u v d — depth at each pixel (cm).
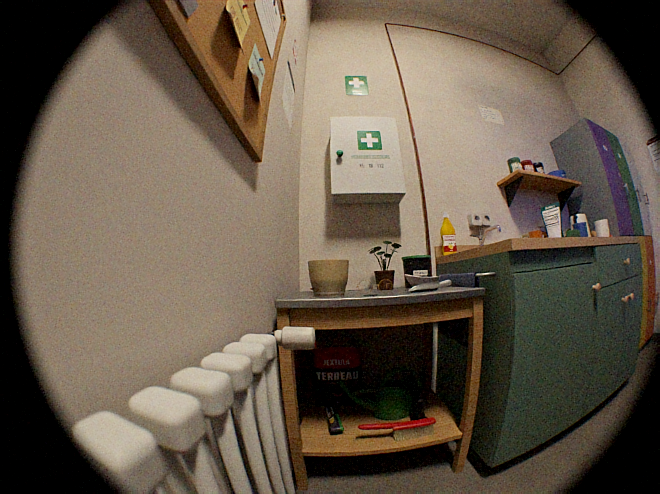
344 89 129.6
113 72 10.0
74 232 9.8
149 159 18.3
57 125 6.3
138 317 16.7
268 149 63.6
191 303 26.7
